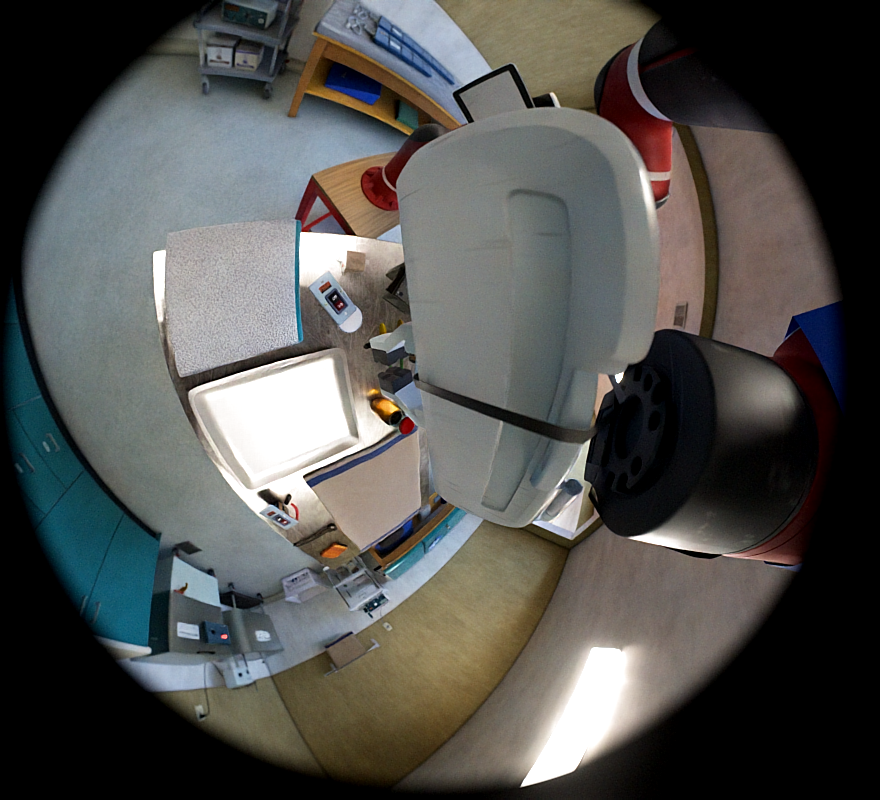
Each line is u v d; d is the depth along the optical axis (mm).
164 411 337
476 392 61
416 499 807
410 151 250
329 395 401
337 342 392
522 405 54
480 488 83
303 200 393
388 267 434
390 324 488
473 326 53
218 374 205
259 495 276
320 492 407
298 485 363
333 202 373
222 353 158
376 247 392
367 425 506
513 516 75
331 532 460
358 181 390
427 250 51
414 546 1536
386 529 692
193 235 74
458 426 74
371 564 1613
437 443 88
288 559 975
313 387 367
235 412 237
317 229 682
